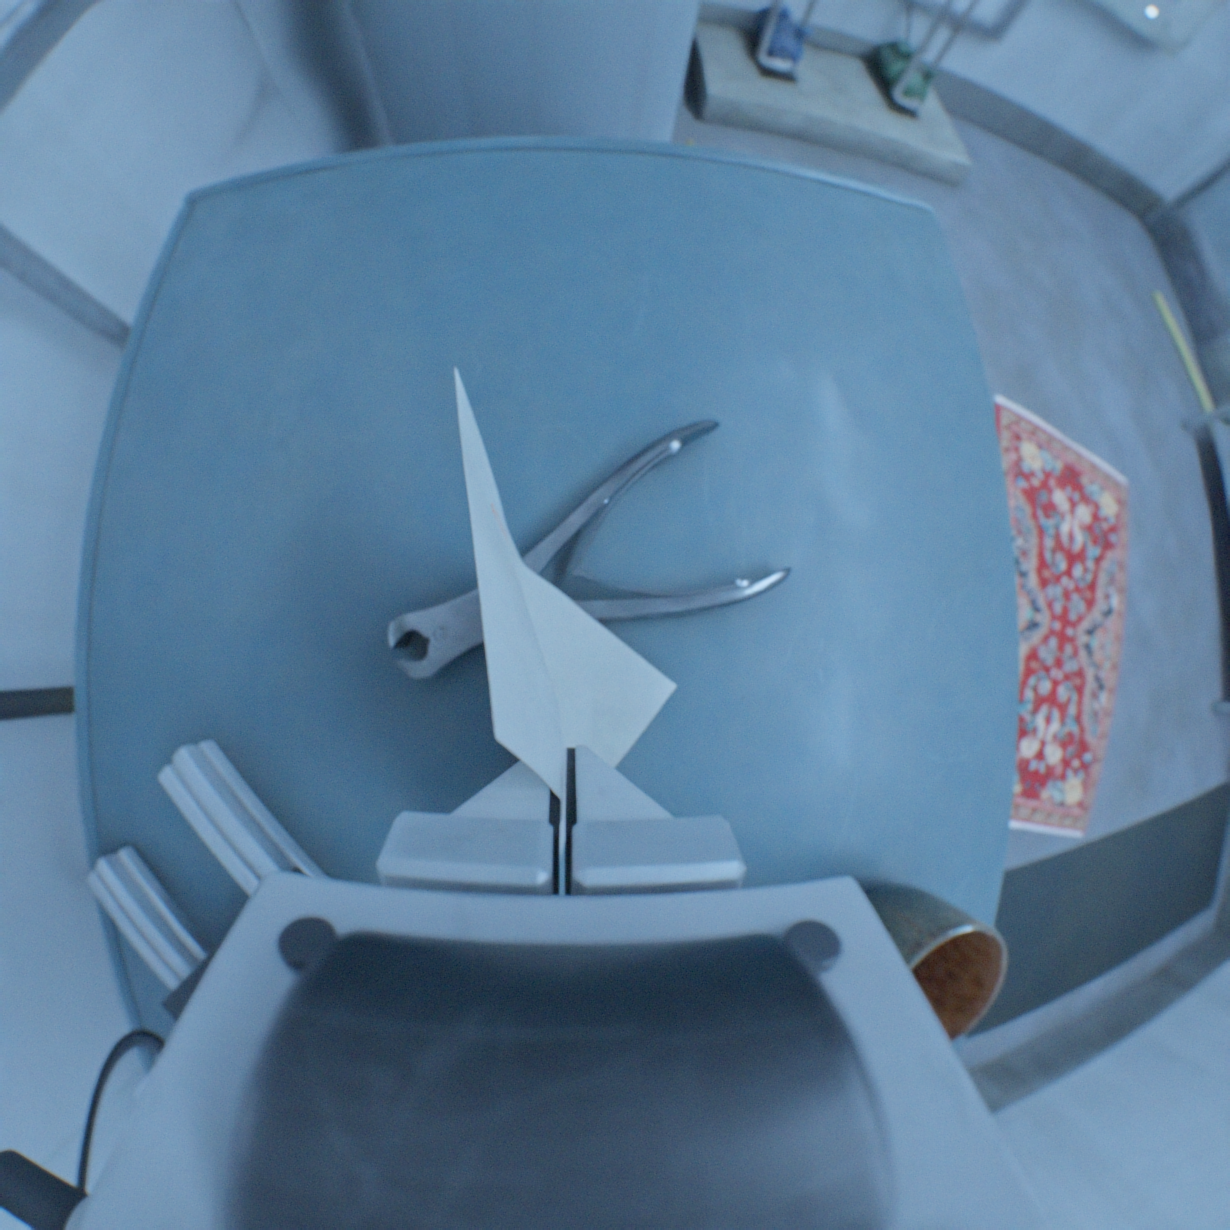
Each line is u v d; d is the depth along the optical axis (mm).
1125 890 1278
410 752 255
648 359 281
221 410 265
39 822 232
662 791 260
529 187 290
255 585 257
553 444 273
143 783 241
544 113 471
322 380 270
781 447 281
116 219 257
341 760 252
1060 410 1431
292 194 282
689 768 262
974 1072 1168
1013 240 1510
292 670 255
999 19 981
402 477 267
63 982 209
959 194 1513
